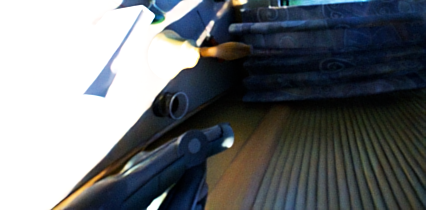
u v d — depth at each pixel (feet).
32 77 0.522
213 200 0.594
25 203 0.516
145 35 0.869
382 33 1.351
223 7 1.709
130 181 0.278
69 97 0.472
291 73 1.588
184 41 0.936
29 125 0.516
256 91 1.587
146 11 0.685
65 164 0.567
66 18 0.588
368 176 0.646
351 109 1.245
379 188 0.612
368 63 1.424
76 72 0.511
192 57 0.927
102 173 0.641
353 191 0.600
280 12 1.645
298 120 1.202
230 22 1.800
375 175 0.655
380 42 1.323
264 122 1.144
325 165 0.739
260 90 1.595
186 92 1.077
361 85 1.351
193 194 0.340
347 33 1.416
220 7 1.657
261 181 0.671
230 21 1.803
